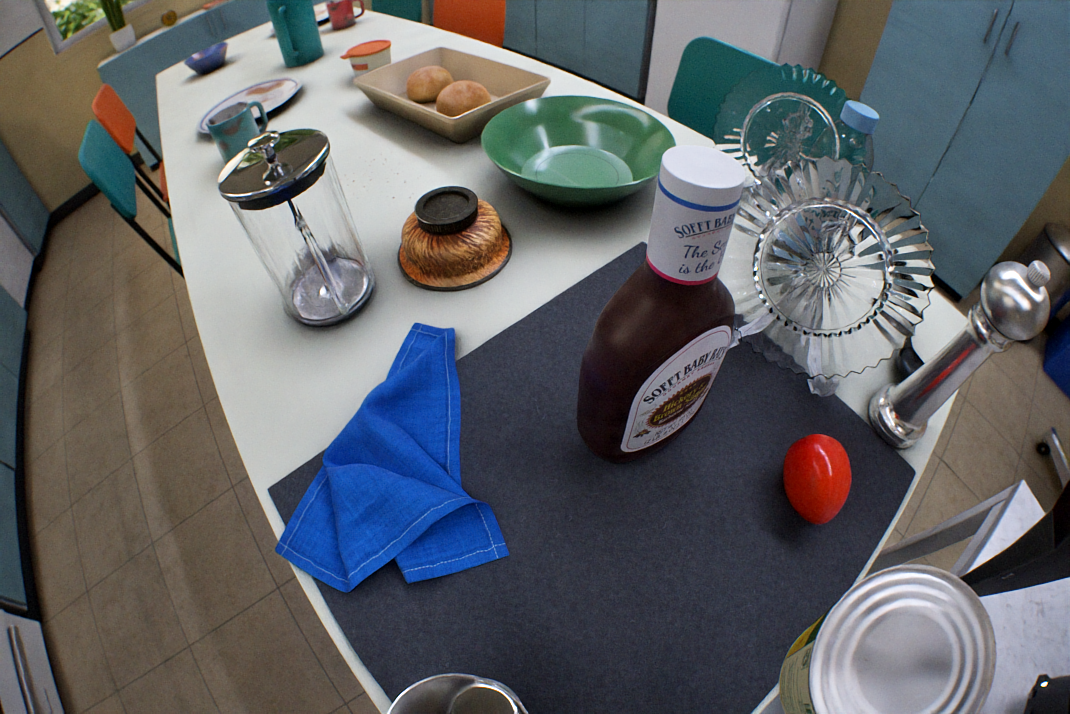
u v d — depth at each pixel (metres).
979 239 1.219
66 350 1.401
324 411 0.398
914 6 0.951
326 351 0.436
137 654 0.801
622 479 0.355
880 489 0.335
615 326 0.260
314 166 0.325
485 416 0.389
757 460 0.357
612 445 0.323
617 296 0.264
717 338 0.274
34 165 1.695
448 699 0.258
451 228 0.450
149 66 1.748
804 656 0.139
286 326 0.456
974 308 0.255
